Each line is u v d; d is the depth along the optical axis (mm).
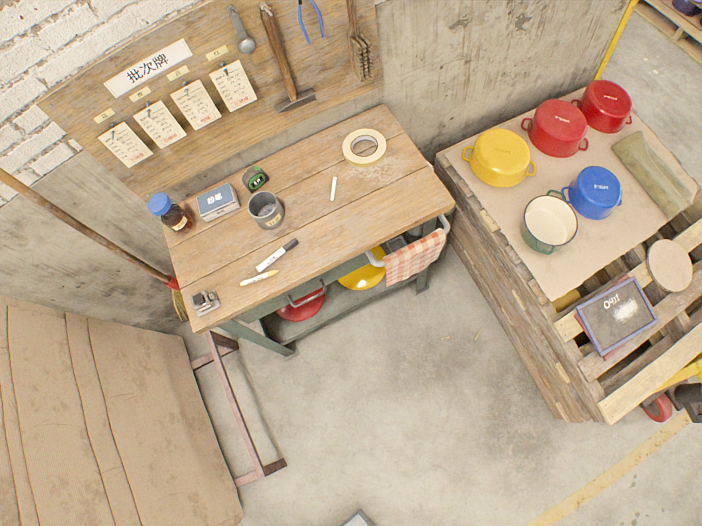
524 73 1385
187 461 1412
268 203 1107
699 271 1208
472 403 1631
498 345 1704
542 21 1151
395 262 1094
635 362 1252
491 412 1606
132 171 962
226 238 1097
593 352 1179
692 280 1201
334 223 1068
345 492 1565
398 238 1705
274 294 1035
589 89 1417
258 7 741
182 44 734
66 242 1063
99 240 1027
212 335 1592
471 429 1593
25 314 1050
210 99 861
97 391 1190
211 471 1508
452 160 1496
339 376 1749
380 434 1637
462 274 1843
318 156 1156
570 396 1280
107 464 1055
